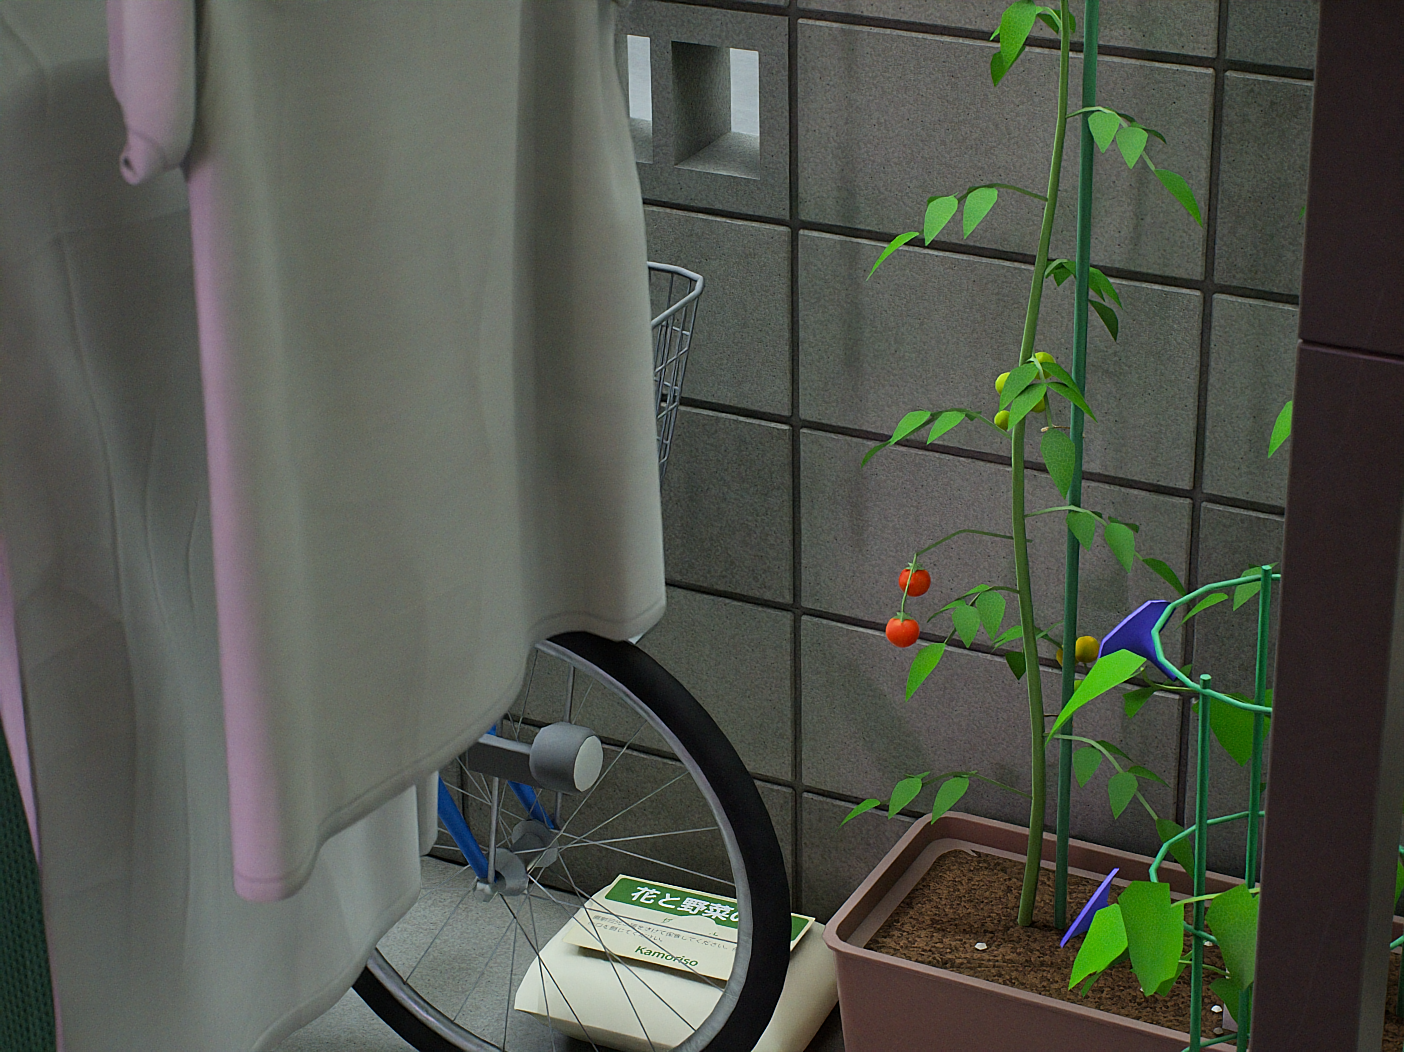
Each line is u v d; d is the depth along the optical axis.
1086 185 2.517
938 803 2.769
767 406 2.934
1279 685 1.853
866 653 2.992
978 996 2.715
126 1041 1.398
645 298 1.431
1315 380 1.764
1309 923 1.908
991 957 2.783
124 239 1.295
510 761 2.693
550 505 1.462
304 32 1.187
